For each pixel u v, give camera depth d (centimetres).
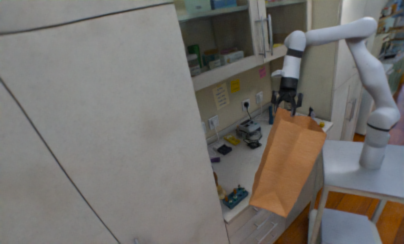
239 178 108.0
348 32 73.3
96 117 43.5
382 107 80.8
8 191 36.8
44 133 37.8
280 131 62.0
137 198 56.5
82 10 35.5
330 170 96.2
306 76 136.8
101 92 42.6
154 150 55.4
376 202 156.6
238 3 92.2
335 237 119.4
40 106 36.1
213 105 135.7
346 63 124.9
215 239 89.0
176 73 52.3
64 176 42.6
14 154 35.7
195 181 68.8
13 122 34.2
